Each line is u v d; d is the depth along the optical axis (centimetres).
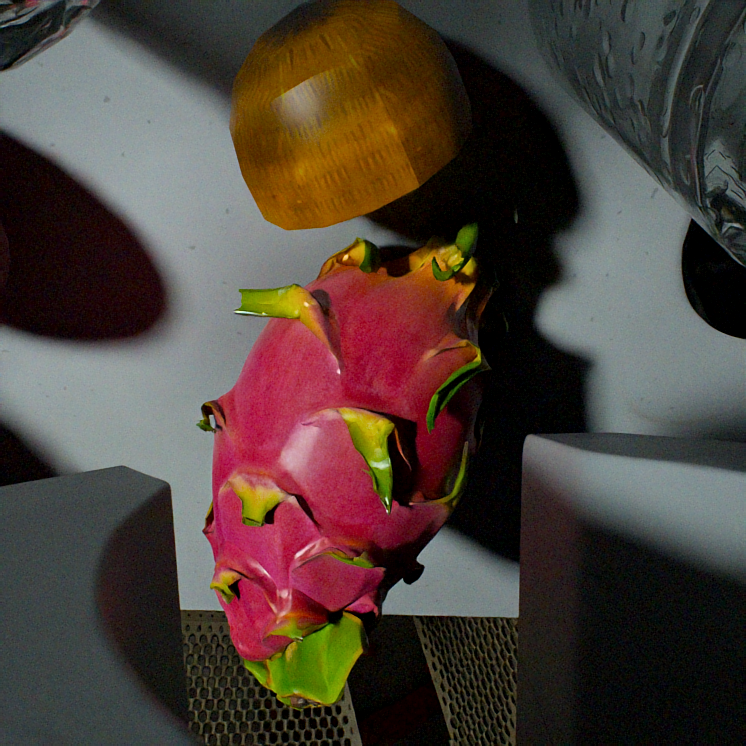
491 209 21.9
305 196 15.3
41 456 26.3
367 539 18.0
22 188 20.0
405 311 19.0
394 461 17.9
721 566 5.5
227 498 18.6
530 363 26.0
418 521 18.8
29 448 26.0
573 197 22.0
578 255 23.3
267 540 18.0
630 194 22.1
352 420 17.5
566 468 7.5
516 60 19.2
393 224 21.9
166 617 5.8
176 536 29.9
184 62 18.3
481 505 30.8
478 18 18.4
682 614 5.9
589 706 7.1
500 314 22.8
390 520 18.2
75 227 20.8
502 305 24.2
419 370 18.5
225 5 17.6
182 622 84.4
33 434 25.6
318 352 18.2
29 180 19.8
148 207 20.7
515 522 31.8
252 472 18.1
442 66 15.2
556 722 8.1
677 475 5.8
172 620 6.0
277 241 21.8
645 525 6.2
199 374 24.7
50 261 21.4
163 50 18.1
